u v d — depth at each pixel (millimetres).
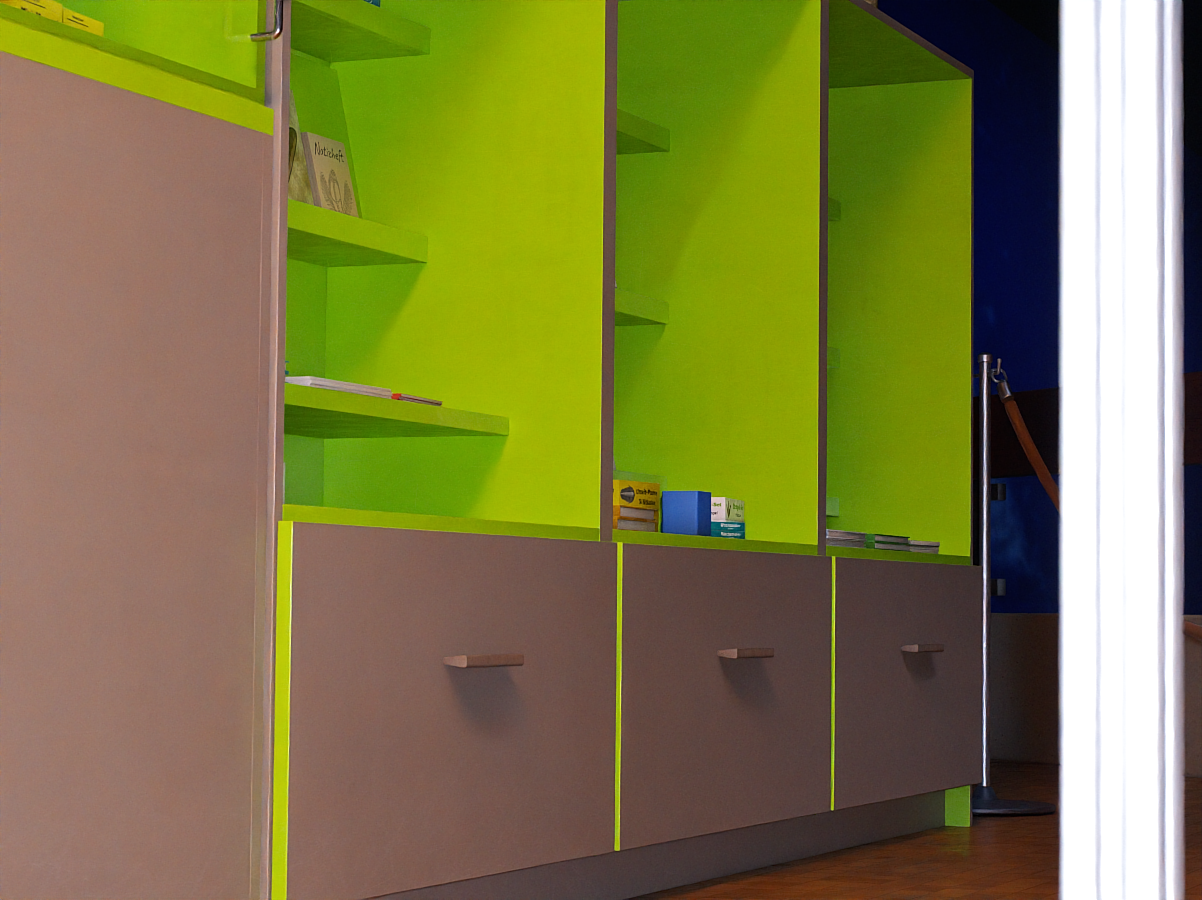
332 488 4011
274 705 3029
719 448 4739
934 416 5528
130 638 2775
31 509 2626
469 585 3420
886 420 5568
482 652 3450
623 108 4849
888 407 5568
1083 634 929
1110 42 944
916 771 5069
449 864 3359
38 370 2640
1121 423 935
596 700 3765
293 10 3700
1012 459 7935
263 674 3009
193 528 2885
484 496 3911
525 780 3558
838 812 4886
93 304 2725
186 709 2868
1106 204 942
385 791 3214
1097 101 939
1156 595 920
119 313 2766
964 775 5348
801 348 4689
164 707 2830
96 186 2733
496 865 3477
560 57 3903
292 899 3017
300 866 3034
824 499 4692
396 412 3594
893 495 5552
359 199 4021
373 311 4001
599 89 3876
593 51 3883
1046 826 5481
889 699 4931
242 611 2971
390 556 3234
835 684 4666
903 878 4379
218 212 2939
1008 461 7952
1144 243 928
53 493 2659
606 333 3867
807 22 4719
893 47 5244
